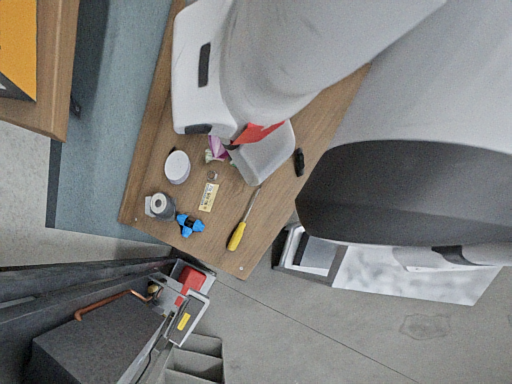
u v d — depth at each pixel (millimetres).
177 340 815
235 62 93
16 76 141
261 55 72
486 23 50
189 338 1608
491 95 52
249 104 103
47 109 156
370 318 1052
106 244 607
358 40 54
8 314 221
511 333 839
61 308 326
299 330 1239
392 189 71
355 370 1156
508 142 53
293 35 59
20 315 227
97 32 286
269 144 171
